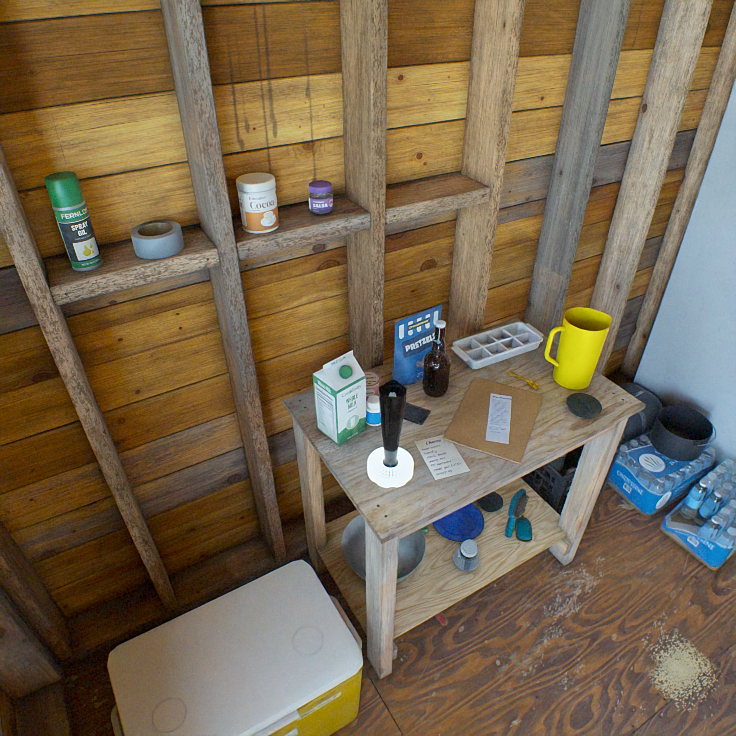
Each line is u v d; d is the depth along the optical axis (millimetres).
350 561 1830
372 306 1587
